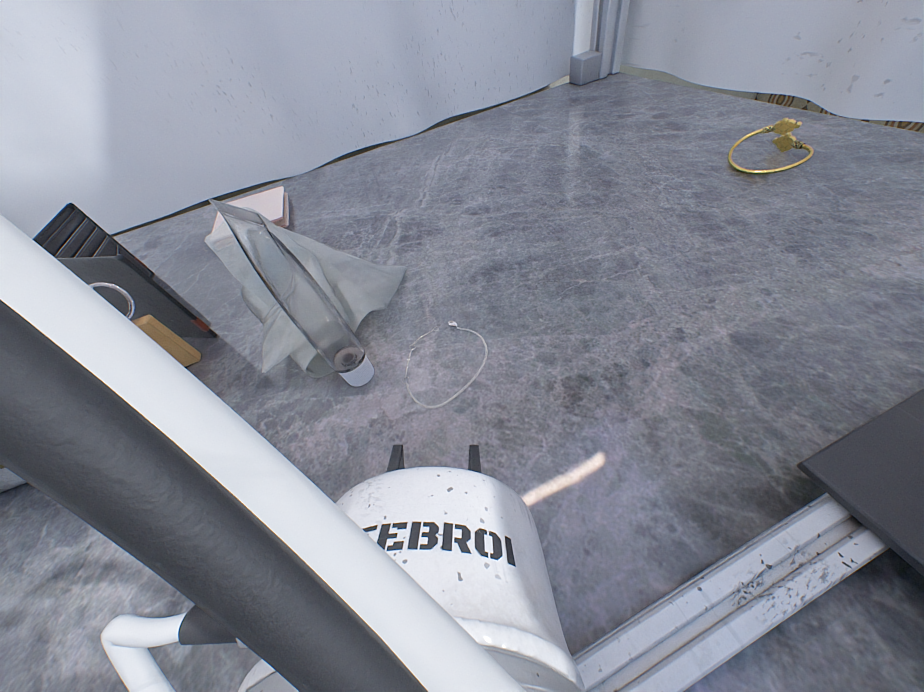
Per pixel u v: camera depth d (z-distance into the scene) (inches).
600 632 5.40
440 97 22.05
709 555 5.79
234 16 15.73
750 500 6.20
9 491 9.05
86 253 12.48
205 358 11.20
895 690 4.60
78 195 17.80
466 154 18.55
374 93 19.98
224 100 17.61
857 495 5.16
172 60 16.18
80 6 14.42
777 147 13.52
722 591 4.89
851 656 4.85
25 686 6.24
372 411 8.78
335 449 8.25
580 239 12.01
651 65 22.33
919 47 12.19
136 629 3.42
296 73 18.26
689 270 10.16
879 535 4.95
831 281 9.05
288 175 20.67
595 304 9.90
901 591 5.18
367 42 18.27
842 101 14.32
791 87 16.38
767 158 13.35
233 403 9.74
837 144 13.15
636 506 6.43
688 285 9.79
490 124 20.91
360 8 17.30
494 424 7.98
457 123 22.02
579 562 6.02
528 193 14.71
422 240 13.68
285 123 18.91
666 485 6.58
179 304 10.60
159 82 16.58
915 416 5.73
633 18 22.03
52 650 6.53
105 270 9.69
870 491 5.17
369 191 17.53
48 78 15.13
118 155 17.53
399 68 19.51
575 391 8.19
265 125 18.62
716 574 5.01
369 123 21.11
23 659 6.52
